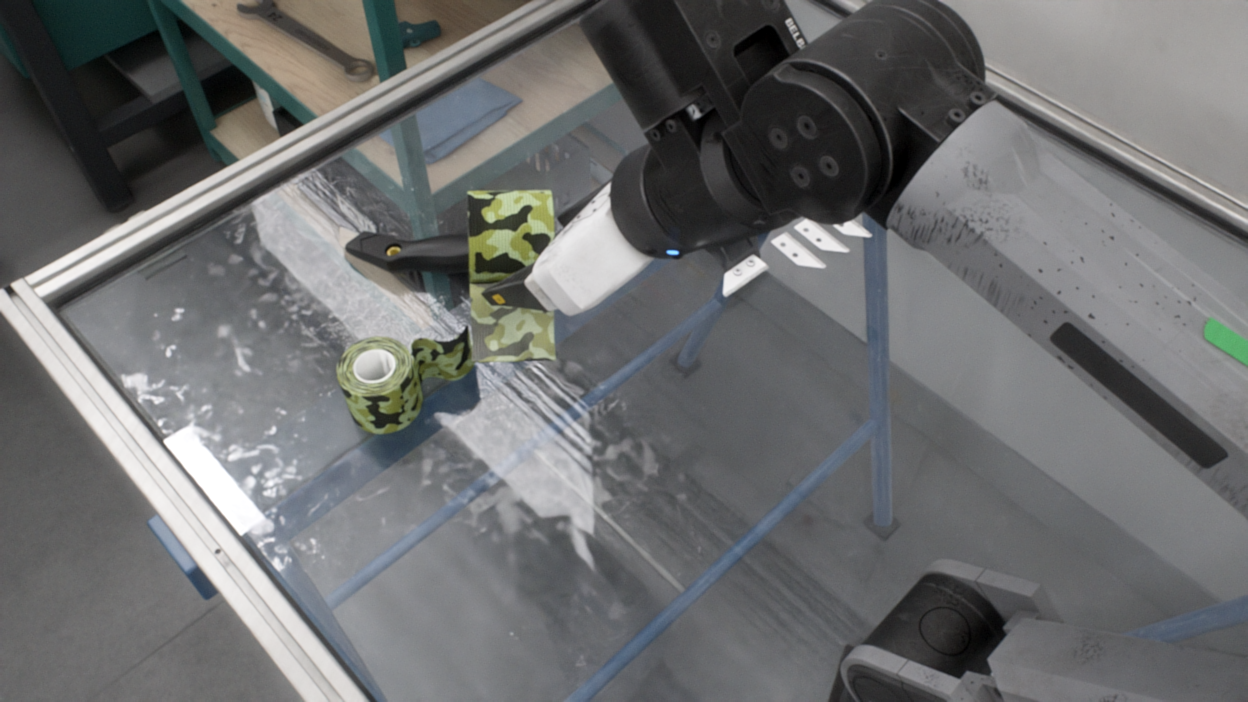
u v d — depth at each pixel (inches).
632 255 19.63
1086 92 45.60
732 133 15.19
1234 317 12.96
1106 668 18.04
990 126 13.48
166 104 77.16
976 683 20.21
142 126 76.84
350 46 59.05
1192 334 12.75
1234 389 12.43
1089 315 12.96
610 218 19.48
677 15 15.31
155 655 59.05
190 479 30.53
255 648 59.29
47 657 58.98
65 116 71.99
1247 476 12.54
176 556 30.23
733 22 15.62
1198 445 12.81
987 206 13.37
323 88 56.87
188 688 57.93
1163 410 12.89
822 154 14.06
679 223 17.94
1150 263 13.21
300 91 56.72
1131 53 43.07
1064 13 44.27
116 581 61.73
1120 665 17.92
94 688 57.93
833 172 14.11
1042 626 19.88
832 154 13.92
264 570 28.81
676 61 15.93
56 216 79.53
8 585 61.58
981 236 13.42
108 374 32.78
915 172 14.00
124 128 75.91
